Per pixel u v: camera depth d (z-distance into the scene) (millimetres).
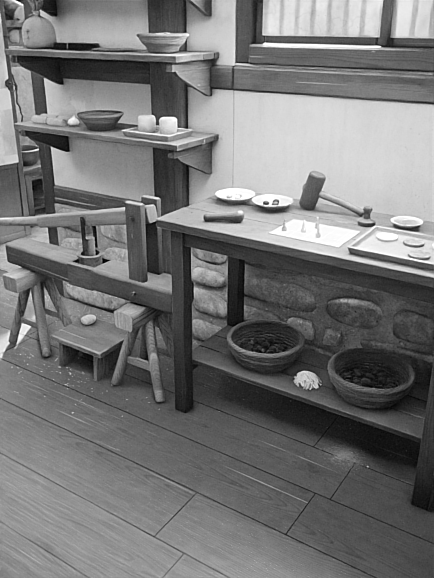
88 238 2577
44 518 1950
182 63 2321
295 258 1952
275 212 2233
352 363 2300
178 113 2620
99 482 2100
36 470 2156
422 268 1736
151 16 2540
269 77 2350
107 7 2682
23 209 4317
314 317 2592
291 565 1781
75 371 2755
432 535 1882
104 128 2633
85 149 3033
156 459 2208
